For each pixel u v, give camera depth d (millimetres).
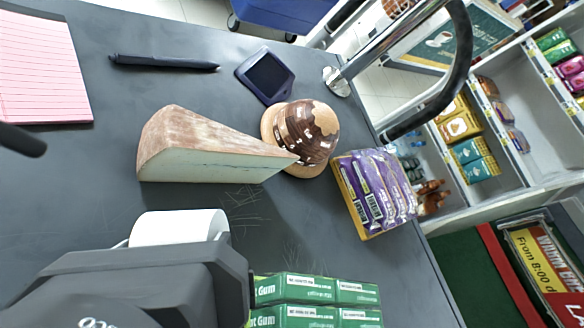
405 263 546
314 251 438
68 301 113
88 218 295
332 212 491
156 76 403
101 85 355
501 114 1579
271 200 430
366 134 643
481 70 1660
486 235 1549
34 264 260
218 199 383
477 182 1690
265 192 430
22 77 306
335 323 301
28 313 108
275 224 418
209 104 435
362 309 329
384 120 1389
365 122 661
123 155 338
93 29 377
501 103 1645
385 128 2072
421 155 2083
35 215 273
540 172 1636
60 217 282
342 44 2652
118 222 308
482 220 1667
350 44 2740
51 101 311
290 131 438
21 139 95
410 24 525
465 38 1039
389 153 562
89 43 367
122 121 352
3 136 91
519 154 1546
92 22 380
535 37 1492
